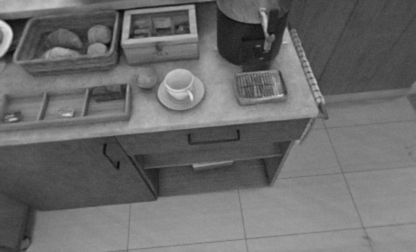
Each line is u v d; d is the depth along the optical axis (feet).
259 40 2.598
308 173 5.193
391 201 4.841
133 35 3.049
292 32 3.715
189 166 4.967
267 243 4.568
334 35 4.368
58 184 3.722
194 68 2.995
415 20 4.242
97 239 4.729
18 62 2.781
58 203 4.396
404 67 5.178
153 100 2.781
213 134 2.896
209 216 4.852
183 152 3.874
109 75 2.998
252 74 2.797
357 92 5.745
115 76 2.986
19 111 2.682
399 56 4.907
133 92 2.850
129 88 2.768
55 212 5.018
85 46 3.235
